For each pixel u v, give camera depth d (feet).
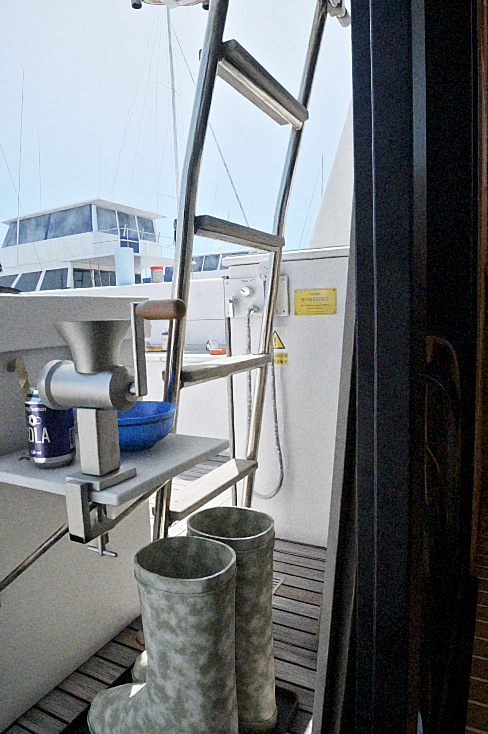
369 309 1.406
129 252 9.570
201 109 2.667
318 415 4.436
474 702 2.667
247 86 3.001
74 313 2.895
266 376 4.178
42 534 2.790
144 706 2.212
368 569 1.500
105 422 2.037
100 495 1.963
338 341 4.268
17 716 2.641
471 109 3.322
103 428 2.027
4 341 2.482
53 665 2.868
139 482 2.062
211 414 7.644
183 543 2.345
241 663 2.410
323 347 4.338
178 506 3.289
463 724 2.519
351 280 1.744
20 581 2.659
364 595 1.516
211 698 2.053
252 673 2.420
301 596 3.787
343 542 1.967
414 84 1.065
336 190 6.150
